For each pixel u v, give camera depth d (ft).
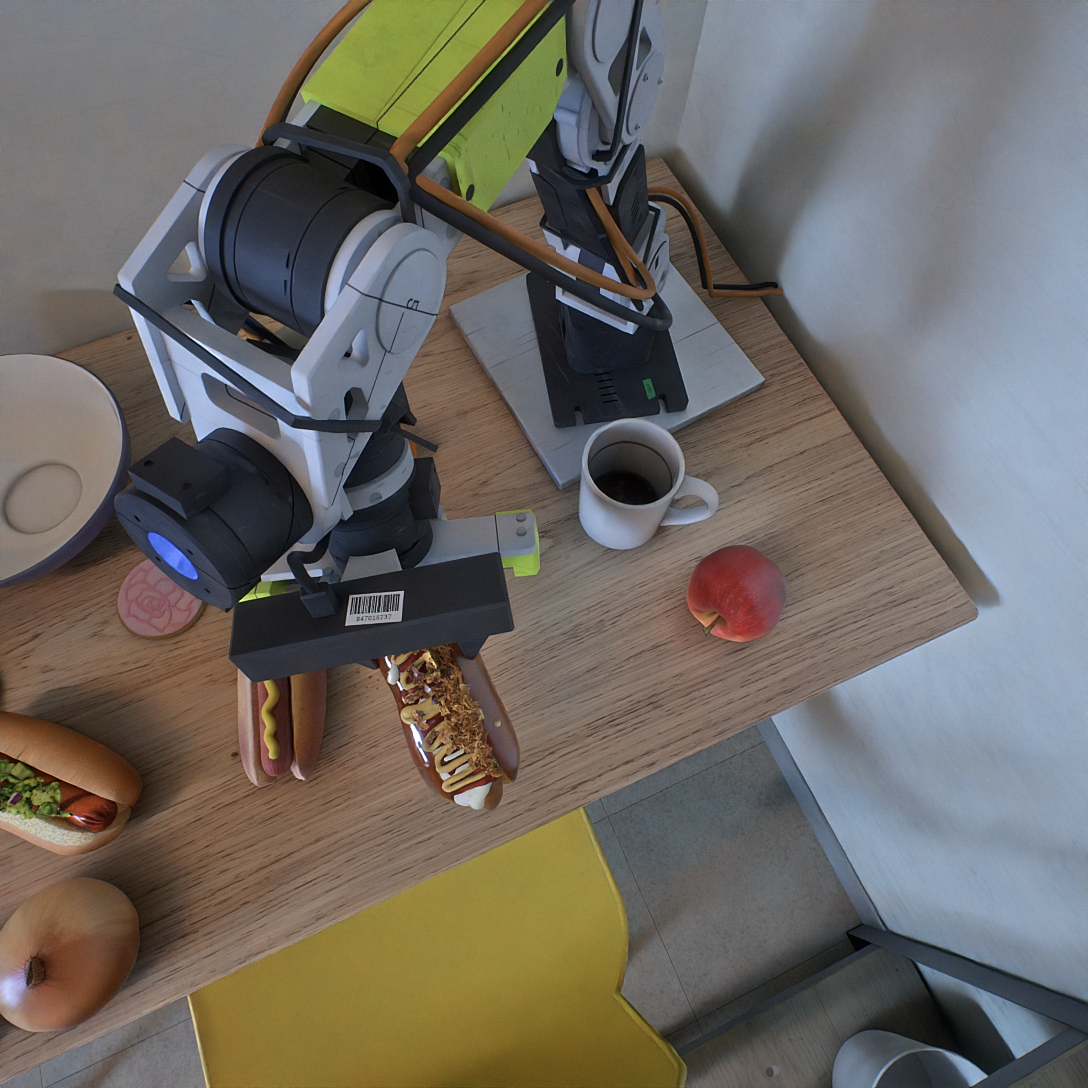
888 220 1.776
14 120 1.639
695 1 2.091
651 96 1.102
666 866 3.821
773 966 3.639
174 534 0.759
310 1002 2.328
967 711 2.232
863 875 3.513
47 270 1.996
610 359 2.029
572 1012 2.211
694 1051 3.176
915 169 1.643
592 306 1.894
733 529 1.958
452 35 0.777
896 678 2.547
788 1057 3.166
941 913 2.900
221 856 1.647
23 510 1.965
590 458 1.784
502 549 1.126
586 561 1.924
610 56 0.898
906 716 2.580
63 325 2.174
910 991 3.260
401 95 0.759
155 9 1.564
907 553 1.928
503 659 1.821
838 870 3.747
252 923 1.593
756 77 2.033
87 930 1.422
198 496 0.741
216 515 0.771
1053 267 1.422
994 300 1.578
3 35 1.494
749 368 2.108
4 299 2.019
